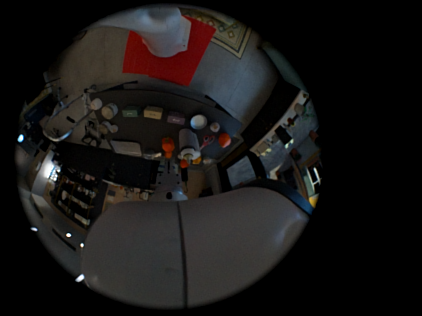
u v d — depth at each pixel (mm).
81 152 1588
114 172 1785
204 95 742
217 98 803
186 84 276
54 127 935
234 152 1603
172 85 690
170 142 450
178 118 313
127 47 111
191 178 2428
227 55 290
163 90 510
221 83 617
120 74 576
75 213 880
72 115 883
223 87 653
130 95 271
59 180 1118
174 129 430
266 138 659
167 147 452
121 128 430
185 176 2153
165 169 249
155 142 527
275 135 523
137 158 1926
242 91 596
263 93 447
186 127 412
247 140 1017
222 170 1953
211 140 471
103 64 386
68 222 684
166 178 191
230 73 468
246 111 813
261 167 844
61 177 1100
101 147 1884
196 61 176
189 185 2283
